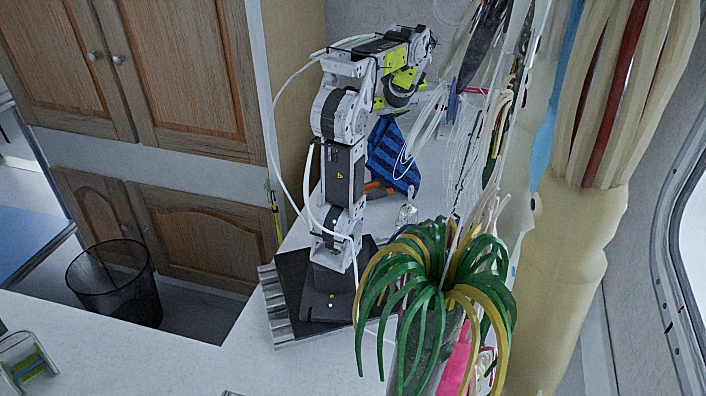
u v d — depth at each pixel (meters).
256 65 1.323
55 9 1.454
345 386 0.860
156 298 1.997
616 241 0.875
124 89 1.563
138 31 1.414
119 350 0.921
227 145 1.580
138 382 0.870
